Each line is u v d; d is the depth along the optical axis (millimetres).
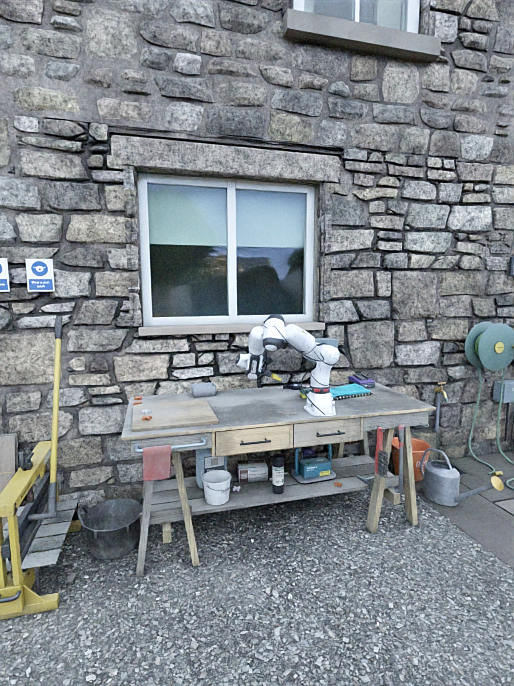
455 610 1846
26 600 1817
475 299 3358
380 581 2030
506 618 1797
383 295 3109
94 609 1857
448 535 2409
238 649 1645
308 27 2624
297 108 2759
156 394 2762
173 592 1960
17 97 2317
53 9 2321
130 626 1759
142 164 2530
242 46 2606
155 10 2455
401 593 1949
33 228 2421
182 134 2595
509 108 3205
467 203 3258
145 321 2784
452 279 3270
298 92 2759
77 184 2451
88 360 2609
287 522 2543
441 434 3446
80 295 2534
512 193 3312
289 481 2553
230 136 2682
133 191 2544
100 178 2480
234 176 2756
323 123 2832
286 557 2214
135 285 2613
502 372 3343
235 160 2682
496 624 1758
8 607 1763
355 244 2993
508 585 1999
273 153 2745
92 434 2686
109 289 2573
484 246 3323
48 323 2498
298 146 2826
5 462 2460
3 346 2451
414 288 3183
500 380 3540
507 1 3087
